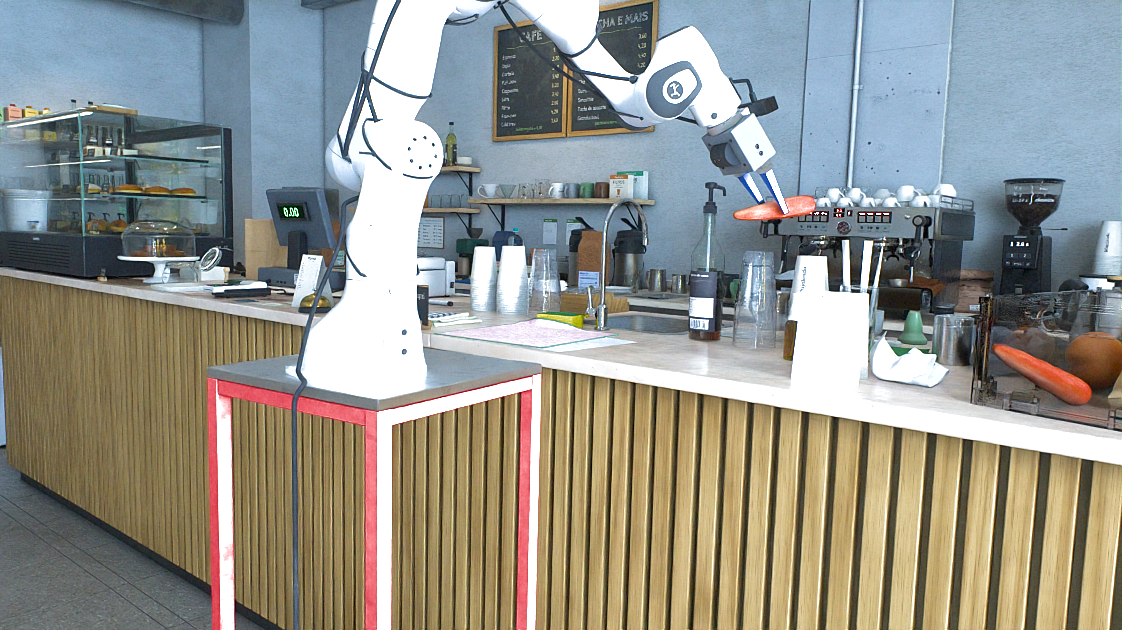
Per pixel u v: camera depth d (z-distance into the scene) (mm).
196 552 2574
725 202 4093
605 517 1515
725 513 1347
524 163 4939
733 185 4058
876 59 3563
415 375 1230
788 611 1287
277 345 2192
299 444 2155
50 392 3310
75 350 3105
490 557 1715
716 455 1351
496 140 5051
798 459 1262
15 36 5207
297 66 6010
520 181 4970
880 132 3573
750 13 3941
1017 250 3025
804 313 1320
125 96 5745
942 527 1130
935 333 1520
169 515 2680
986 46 3300
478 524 1732
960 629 1124
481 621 1752
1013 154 3263
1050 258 3136
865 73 3597
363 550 2004
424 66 1250
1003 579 1085
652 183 4362
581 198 4473
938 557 1136
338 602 2087
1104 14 3042
